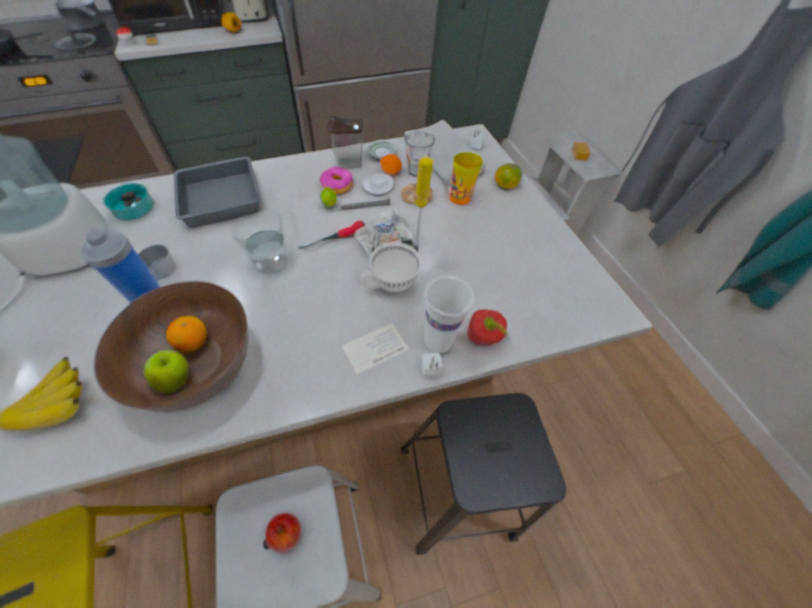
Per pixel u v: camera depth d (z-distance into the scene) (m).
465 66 2.257
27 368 0.782
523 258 0.952
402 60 2.010
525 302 0.871
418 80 2.118
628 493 1.445
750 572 1.296
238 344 0.778
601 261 2.129
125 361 0.737
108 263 0.710
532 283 0.904
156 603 1.261
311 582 0.773
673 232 1.578
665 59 1.560
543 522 1.390
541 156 2.449
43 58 1.697
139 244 0.995
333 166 1.194
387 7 1.800
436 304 0.760
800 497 1.423
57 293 0.899
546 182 2.248
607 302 0.868
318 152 1.242
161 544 1.360
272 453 1.544
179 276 0.927
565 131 2.195
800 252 1.170
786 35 1.096
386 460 1.524
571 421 1.611
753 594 1.261
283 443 1.568
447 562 1.321
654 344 1.830
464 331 0.825
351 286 0.904
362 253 0.968
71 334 0.830
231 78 1.973
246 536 0.822
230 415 0.719
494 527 1.382
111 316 0.858
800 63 1.170
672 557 1.323
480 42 2.170
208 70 1.916
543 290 0.891
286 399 0.737
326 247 0.982
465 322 0.839
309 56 1.875
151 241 1.001
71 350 0.806
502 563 1.318
